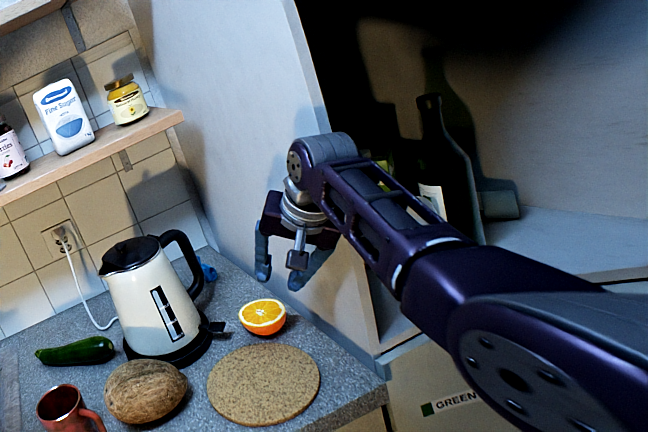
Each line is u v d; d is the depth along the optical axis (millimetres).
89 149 949
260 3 590
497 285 317
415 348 677
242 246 1058
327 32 1106
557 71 725
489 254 338
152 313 846
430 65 864
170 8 861
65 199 1157
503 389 292
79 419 749
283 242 844
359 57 1042
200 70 856
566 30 705
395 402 699
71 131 979
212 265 1127
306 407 661
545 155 778
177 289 861
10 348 1174
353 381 665
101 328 1072
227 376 781
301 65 570
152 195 1177
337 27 1068
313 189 523
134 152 1144
